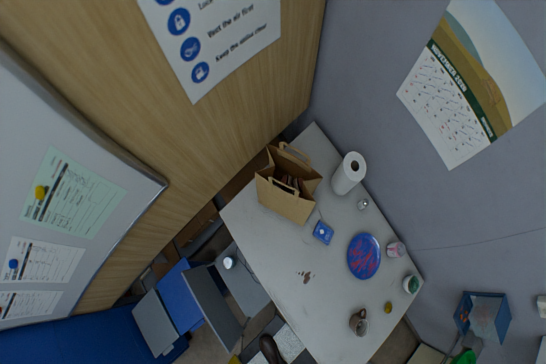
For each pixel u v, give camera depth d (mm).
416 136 539
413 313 1194
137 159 429
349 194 984
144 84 326
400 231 897
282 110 877
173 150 528
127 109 326
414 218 743
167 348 886
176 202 721
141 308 940
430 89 407
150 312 938
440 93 383
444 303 748
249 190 998
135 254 701
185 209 815
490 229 358
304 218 866
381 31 449
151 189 524
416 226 753
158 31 276
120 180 398
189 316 945
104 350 554
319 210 967
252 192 995
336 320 829
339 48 635
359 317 769
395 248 809
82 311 536
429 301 898
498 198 304
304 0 479
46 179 190
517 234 248
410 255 904
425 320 1045
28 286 186
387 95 567
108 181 363
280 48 571
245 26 420
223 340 754
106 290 649
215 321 800
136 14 221
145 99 351
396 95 533
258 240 936
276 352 985
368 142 794
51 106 150
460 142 385
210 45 390
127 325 845
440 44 312
